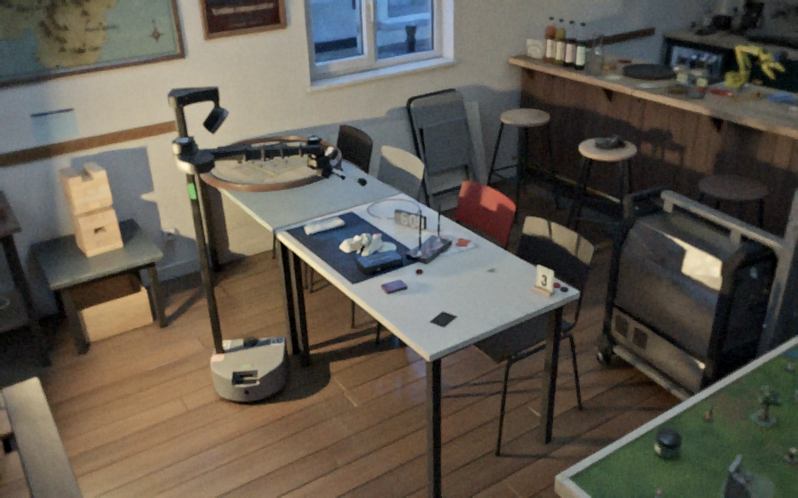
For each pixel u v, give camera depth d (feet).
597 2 18.380
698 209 9.864
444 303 8.909
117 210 13.569
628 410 10.739
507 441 10.237
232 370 11.018
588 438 10.239
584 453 9.980
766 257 9.391
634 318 10.940
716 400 6.354
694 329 9.877
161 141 13.544
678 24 20.418
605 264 14.683
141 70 12.875
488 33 16.833
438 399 8.526
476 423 10.588
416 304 8.908
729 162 13.730
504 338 9.894
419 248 9.876
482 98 17.461
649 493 5.439
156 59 12.877
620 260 10.863
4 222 11.112
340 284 9.422
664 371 10.595
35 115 12.193
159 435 10.560
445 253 10.048
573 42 16.046
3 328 11.665
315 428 10.595
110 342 12.727
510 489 9.444
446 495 9.386
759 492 5.399
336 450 10.177
